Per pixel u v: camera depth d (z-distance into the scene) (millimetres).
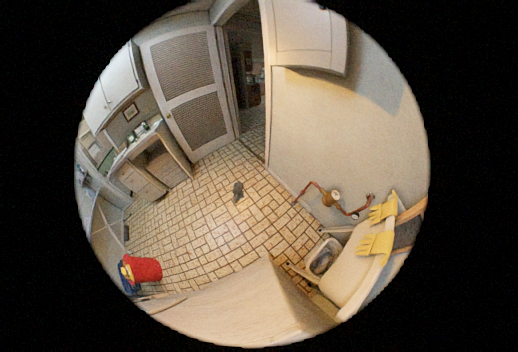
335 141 396
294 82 389
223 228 894
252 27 434
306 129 528
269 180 1227
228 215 984
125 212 853
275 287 165
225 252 731
